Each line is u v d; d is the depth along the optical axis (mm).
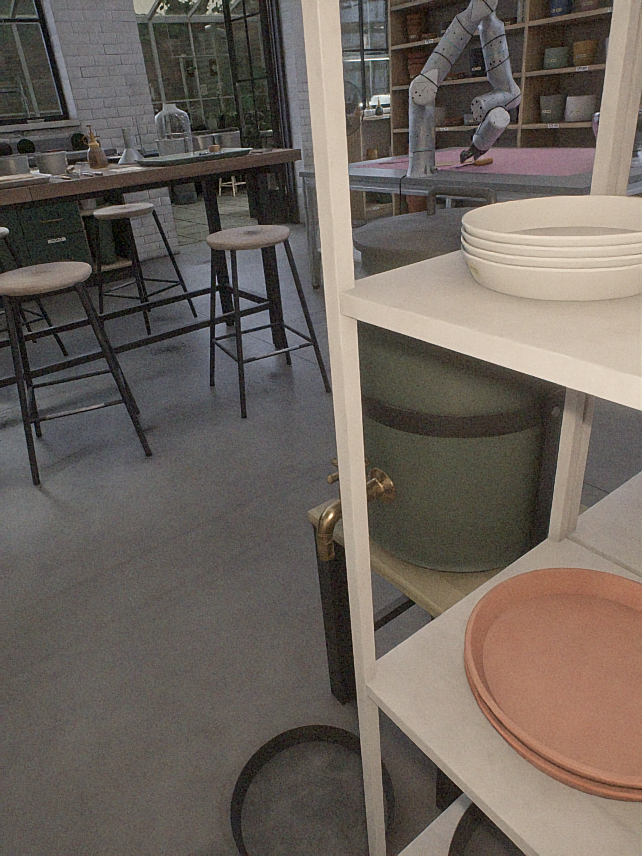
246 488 1925
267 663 1314
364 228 795
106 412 2516
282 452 2106
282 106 5616
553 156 3193
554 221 449
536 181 2455
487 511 795
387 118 6078
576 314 337
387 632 1362
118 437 2308
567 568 660
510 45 4088
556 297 357
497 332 322
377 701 595
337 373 449
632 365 272
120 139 4676
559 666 576
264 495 1882
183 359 2985
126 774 1118
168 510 1854
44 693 1293
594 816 478
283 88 5516
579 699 544
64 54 4271
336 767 1094
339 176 384
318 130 373
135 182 2172
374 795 695
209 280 4341
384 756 1107
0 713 1258
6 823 1057
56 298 4251
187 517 1814
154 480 2014
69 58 4297
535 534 829
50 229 4110
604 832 468
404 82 4611
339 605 1087
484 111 2693
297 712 1202
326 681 1260
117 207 3303
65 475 2091
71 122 4412
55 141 4398
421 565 860
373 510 887
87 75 4399
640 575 710
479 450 749
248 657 1332
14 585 1607
